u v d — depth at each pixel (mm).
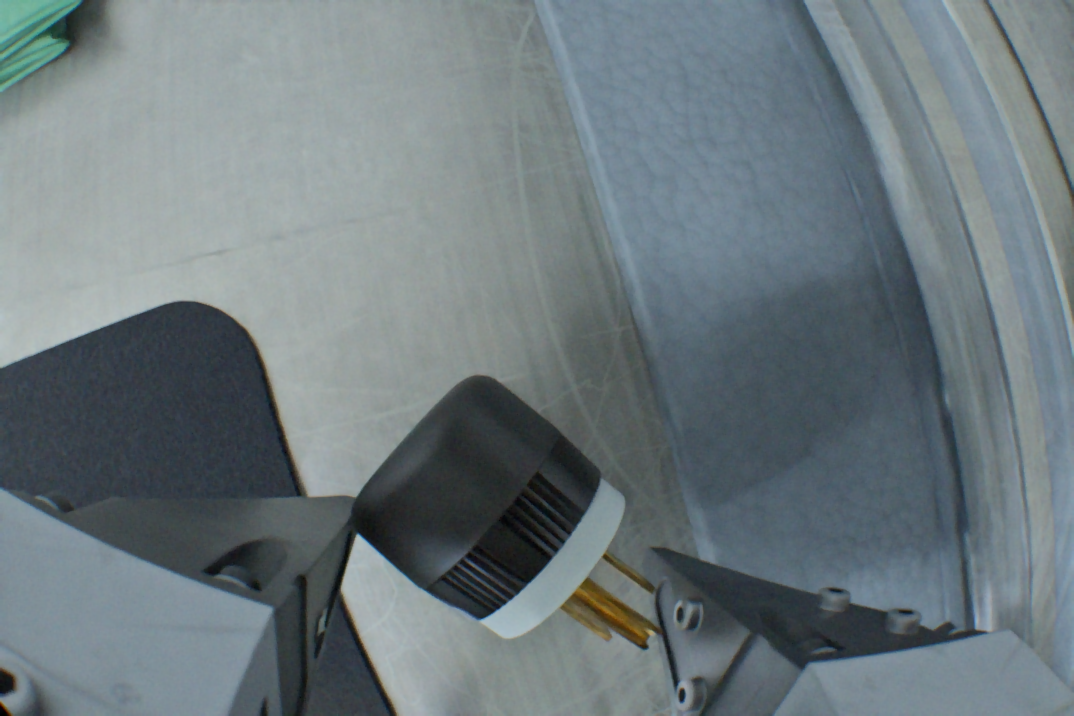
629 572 104
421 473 86
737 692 69
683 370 137
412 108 154
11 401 123
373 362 140
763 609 82
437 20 160
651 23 154
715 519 130
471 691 126
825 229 147
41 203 139
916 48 176
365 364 140
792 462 134
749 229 145
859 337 142
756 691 65
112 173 143
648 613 134
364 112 153
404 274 145
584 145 151
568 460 98
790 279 143
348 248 145
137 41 152
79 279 136
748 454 134
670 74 152
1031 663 52
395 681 124
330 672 120
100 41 151
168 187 144
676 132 148
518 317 146
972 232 164
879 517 133
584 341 146
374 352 141
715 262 142
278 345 139
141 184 143
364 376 140
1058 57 161
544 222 151
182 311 135
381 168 150
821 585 129
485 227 149
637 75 150
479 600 87
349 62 155
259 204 145
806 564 129
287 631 56
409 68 156
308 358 139
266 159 148
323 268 144
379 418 138
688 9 157
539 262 149
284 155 148
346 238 146
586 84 149
